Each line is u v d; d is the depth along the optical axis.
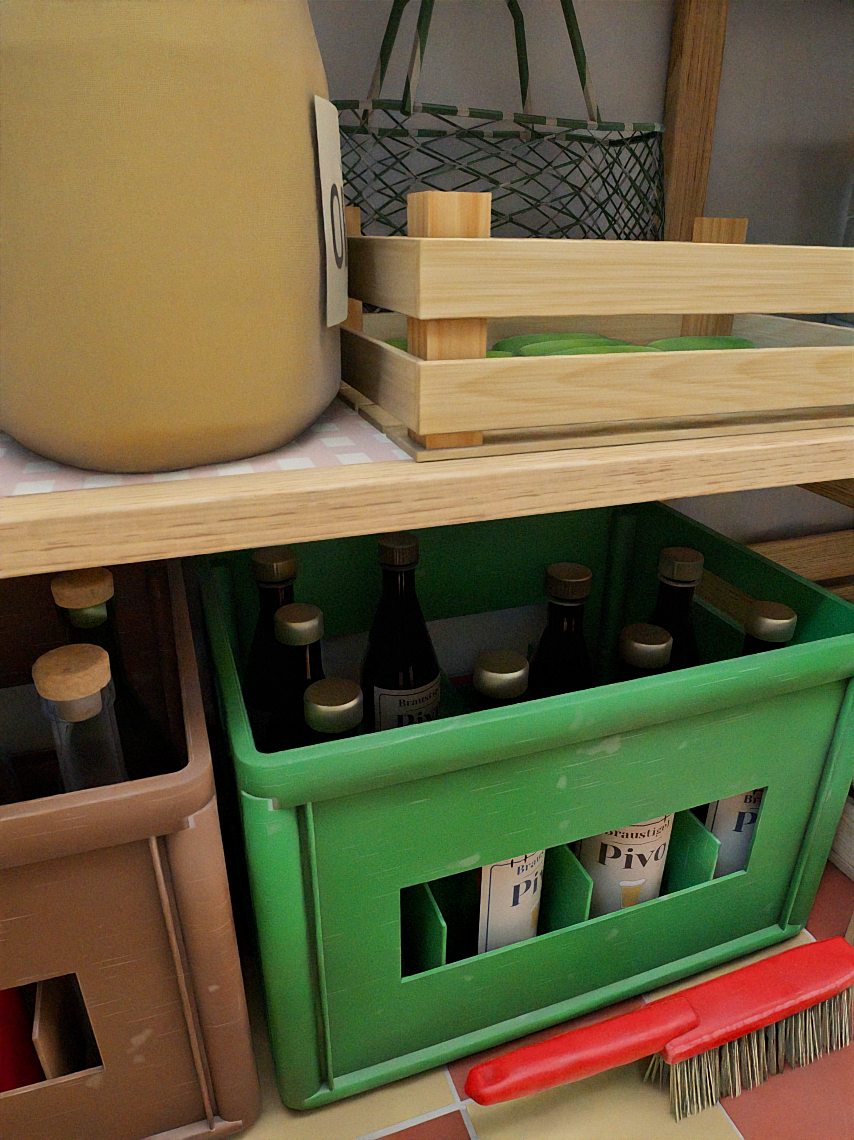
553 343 0.452
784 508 0.846
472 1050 0.473
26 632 0.563
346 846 0.379
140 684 0.611
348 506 0.290
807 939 0.569
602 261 0.303
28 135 0.235
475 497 0.308
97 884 0.337
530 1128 0.444
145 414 0.269
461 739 0.368
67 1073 0.411
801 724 0.469
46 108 0.231
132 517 0.264
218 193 0.255
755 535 0.847
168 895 0.353
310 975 0.403
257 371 0.287
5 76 0.229
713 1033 0.439
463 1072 0.476
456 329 0.298
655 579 0.683
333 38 0.523
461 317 0.293
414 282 0.287
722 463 0.345
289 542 0.288
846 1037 0.490
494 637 0.776
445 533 0.654
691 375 0.338
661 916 0.498
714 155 0.655
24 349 0.265
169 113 0.237
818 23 0.639
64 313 0.253
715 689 0.417
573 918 0.490
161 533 0.270
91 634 0.581
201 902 0.353
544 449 0.331
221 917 0.363
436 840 0.399
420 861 0.401
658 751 0.432
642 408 0.336
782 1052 0.474
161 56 0.231
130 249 0.246
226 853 0.646
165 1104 0.408
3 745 0.641
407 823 0.387
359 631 0.663
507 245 0.287
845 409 0.403
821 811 0.510
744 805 0.511
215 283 0.265
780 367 0.354
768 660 0.425
